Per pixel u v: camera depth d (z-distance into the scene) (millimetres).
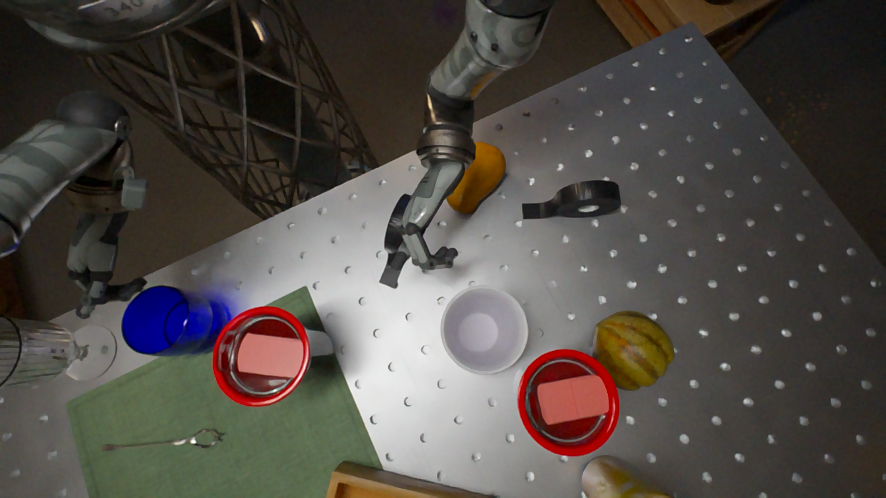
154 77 417
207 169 592
